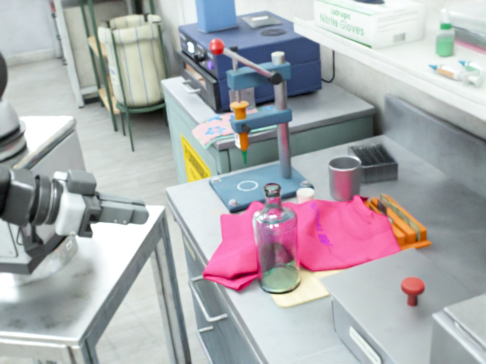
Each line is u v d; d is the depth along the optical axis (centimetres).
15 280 110.5
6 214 81.6
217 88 164.8
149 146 389.0
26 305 106.2
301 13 199.2
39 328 100.4
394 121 154.9
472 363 55.8
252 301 105.4
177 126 194.1
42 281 112.1
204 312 118.6
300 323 99.3
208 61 168.4
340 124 161.7
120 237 123.2
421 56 108.6
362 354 88.3
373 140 158.8
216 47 118.9
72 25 443.6
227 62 162.6
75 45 450.0
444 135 136.7
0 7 571.6
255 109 165.0
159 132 408.2
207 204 137.0
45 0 575.0
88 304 104.8
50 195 82.2
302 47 168.3
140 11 462.9
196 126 169.4
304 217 124.7
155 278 137.9
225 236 120.9
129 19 381.5
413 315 83.9
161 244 133.0
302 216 126.0
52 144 109.2
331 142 163.1
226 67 163.0
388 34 114.3
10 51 590.1
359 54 114.6
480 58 104.6
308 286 107.0
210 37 175.2
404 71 102.4
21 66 588.6
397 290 88.9
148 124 423.0
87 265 115.4
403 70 102.3
